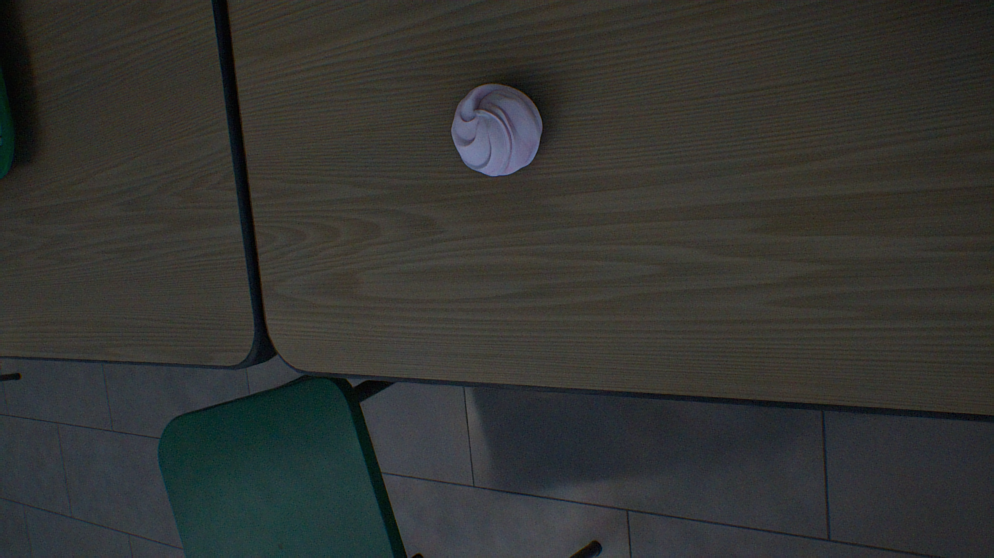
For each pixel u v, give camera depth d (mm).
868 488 968
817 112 270
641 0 299
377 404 1423
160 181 488
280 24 409
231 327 470
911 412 268
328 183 406
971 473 903
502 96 321
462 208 361
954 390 259
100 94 512
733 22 281
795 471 1016
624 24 304
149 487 1905
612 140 314
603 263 325
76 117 532
